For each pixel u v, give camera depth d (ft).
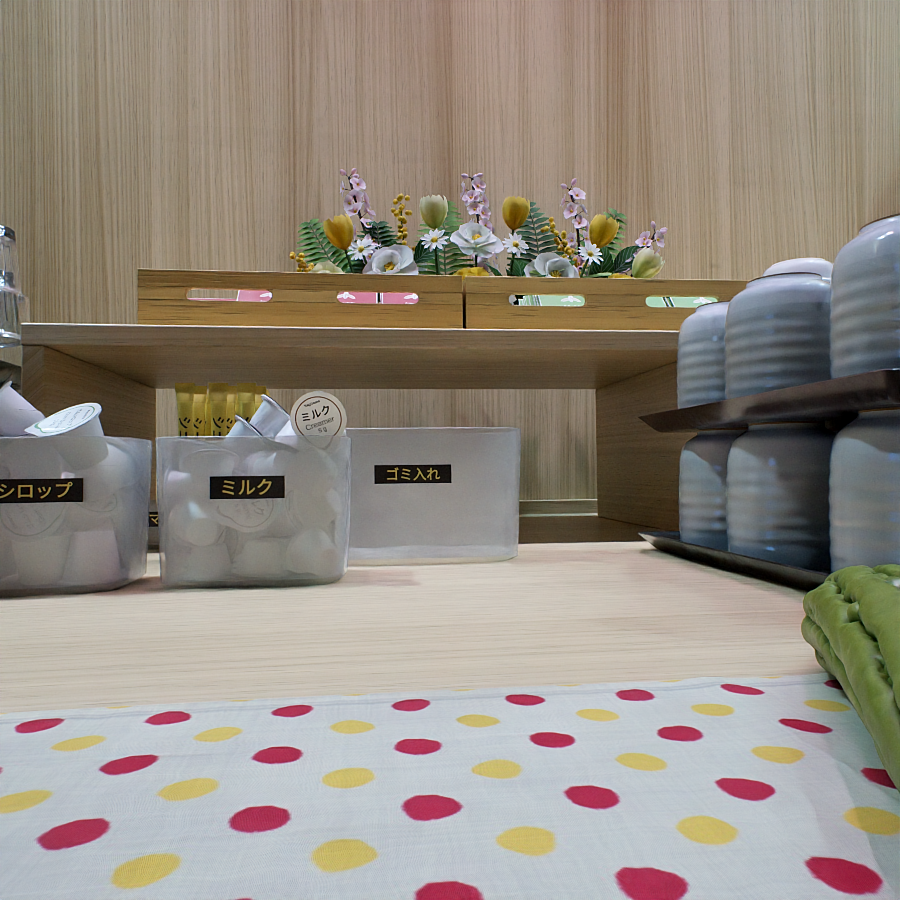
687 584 1.420
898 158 3.816
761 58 3.751
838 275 1.283
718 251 3.692
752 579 1.478
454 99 3.566
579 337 2.241
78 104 3.369
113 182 3.374
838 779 0.529
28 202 3.330
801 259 2.481
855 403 1.207
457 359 2.413
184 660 0.892
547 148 3.610
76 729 0.653
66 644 0.988
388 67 3.535
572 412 3.579
